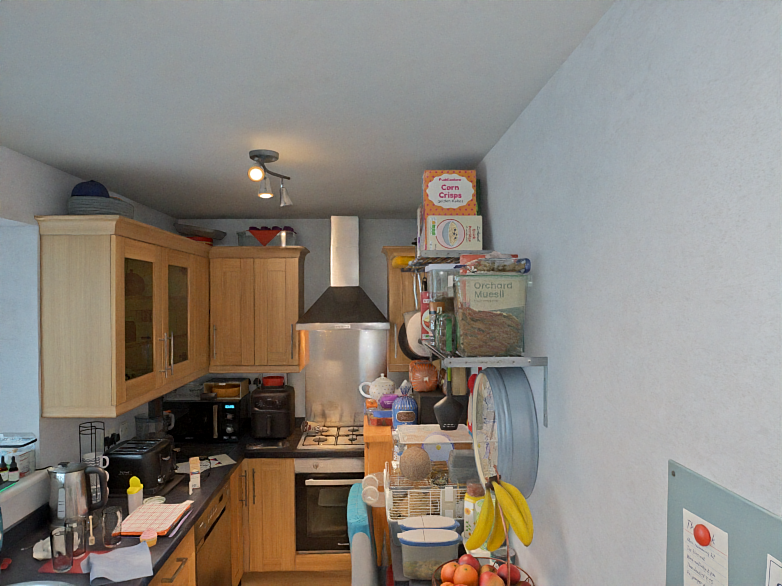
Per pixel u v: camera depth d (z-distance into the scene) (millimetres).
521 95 1475
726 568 672
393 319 3492
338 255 3628
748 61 641
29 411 2110
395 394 2509
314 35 1130
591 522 1117
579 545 1180
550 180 1369
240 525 3107
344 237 3632
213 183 2592
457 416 2080
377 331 3803
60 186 2276
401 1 1000
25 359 2110
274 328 3459
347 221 3633
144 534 1929
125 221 2178
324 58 1242
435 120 1688
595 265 1101
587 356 1143
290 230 3548
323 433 3556
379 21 1074
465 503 1872
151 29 1091
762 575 608
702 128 738
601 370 1074
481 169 2193
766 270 619
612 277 1024
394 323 3493
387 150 2034
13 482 1931
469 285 1557
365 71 1317
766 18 608
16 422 2108
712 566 701
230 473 2822
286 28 1099
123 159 2121
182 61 1246
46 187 2173
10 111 1546
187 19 1054
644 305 904
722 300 700
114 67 1269
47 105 1508
